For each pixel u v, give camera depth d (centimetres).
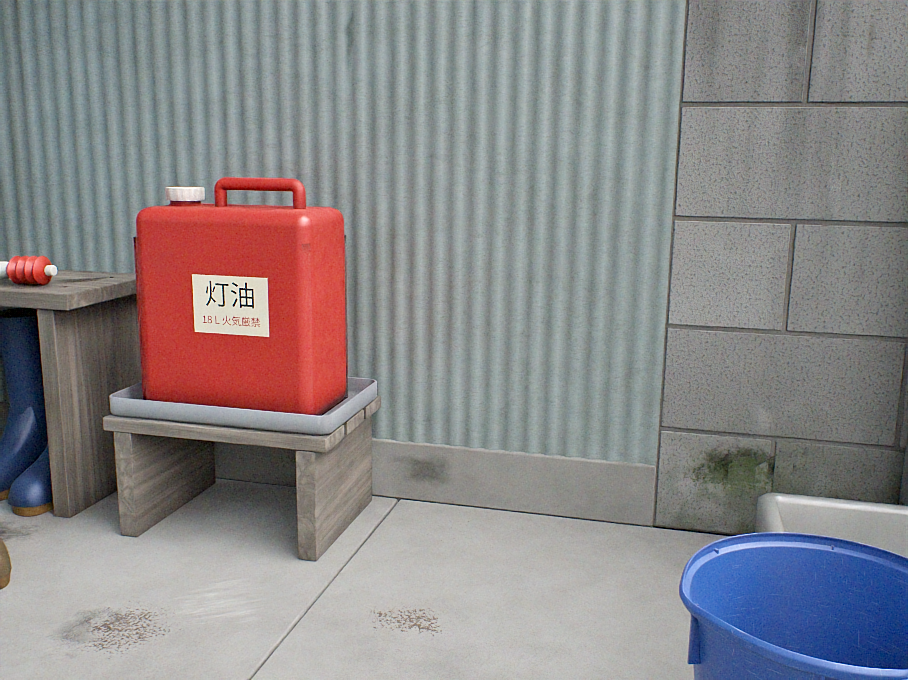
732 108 147.9
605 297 160.1
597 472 165.9
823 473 155.9
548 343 164.2
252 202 173.5
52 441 163.3
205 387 154.0
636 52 150.4
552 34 153.5
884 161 143.8
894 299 147.4
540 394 166.9
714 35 146.4
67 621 129.7
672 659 122.0
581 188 156.9
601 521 168.0
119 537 158.1
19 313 186.0
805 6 142.2
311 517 148.1
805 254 149.6
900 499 151.2
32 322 177.6
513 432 169.3
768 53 144.9
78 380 165.6
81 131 180.0
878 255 146.7
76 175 182.5
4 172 186.3
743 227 151.2
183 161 175.6
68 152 181.8
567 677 117.5
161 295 152.6
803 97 145.3
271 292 147.3
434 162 162.7
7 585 140.2
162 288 152.3
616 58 151.6
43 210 186.2
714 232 152.6
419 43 159.2
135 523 157.4
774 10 143.5
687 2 146.8
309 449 145.6
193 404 150.9
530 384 166.4
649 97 151.1
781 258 150.6
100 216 182.5
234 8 167.1
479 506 173.4
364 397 161.6
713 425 159.1
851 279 148.5
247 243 146.6
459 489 173.7
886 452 152.6
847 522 144.3
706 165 150.7
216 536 159.0
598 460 165.8
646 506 164.8
